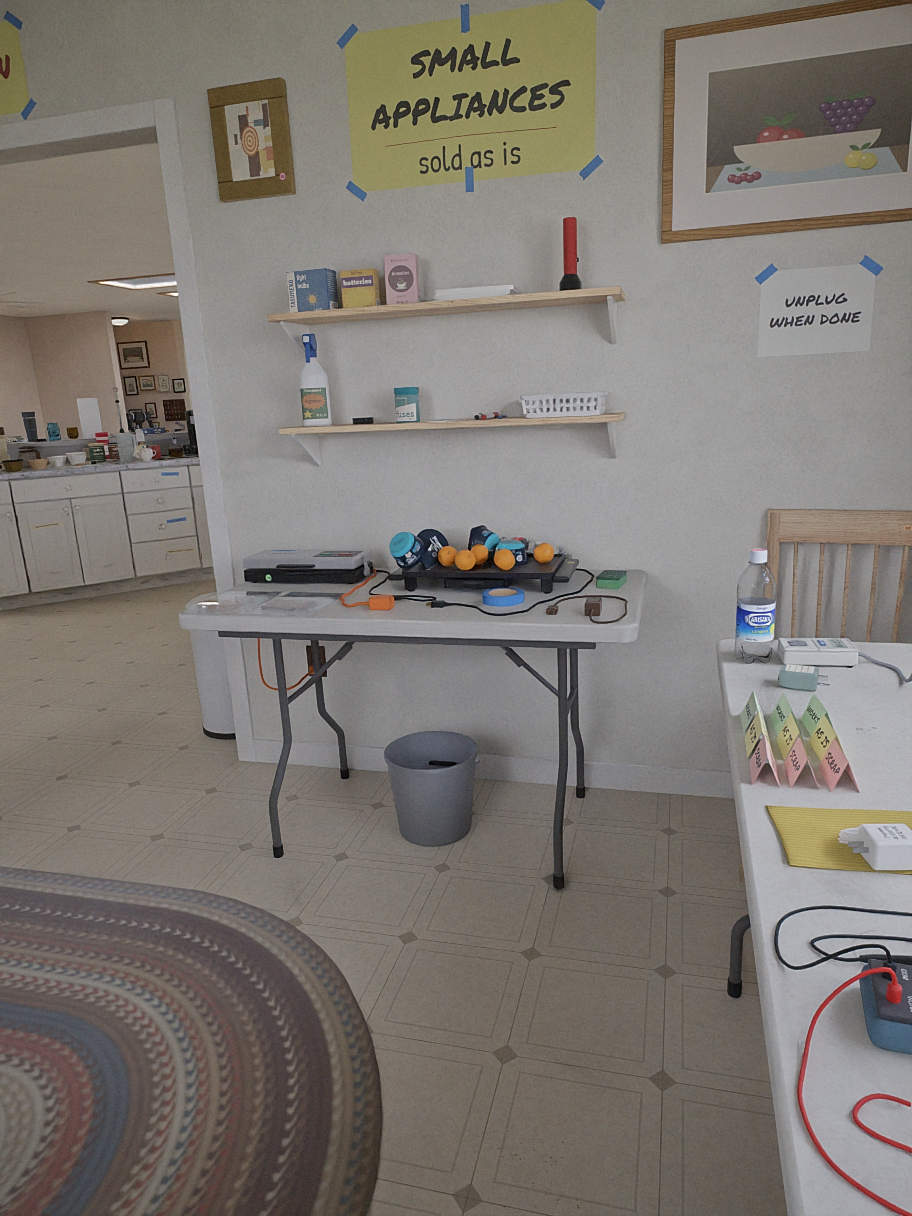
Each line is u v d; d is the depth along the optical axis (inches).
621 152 85.20
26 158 106.27
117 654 172.46
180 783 111.94
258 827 99.31
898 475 86.67
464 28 85.82
